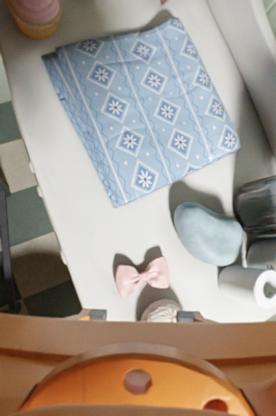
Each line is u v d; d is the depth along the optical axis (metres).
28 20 0.292
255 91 0.406
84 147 0.324
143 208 0.343
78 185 0.321
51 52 0.326
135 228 0.337
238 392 0.056
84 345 0.090
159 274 0.322
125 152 0.332
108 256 0.322
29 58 0.319
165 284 0.325
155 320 0.300
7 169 1.034
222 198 0.382
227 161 0.392
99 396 0.055
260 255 0.355
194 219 0.316
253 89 0.408
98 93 0.330
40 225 1.050
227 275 0.348
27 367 0.075
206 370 0.056
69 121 0.326
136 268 0.331
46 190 0.309
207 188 0.376
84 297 0.308
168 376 0.056
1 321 0.105
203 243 0.316
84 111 0.322
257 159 0.410
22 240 1.023
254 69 0.391
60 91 0.322
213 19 0.422
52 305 1.029
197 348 0.089
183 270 0.351
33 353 0.082
